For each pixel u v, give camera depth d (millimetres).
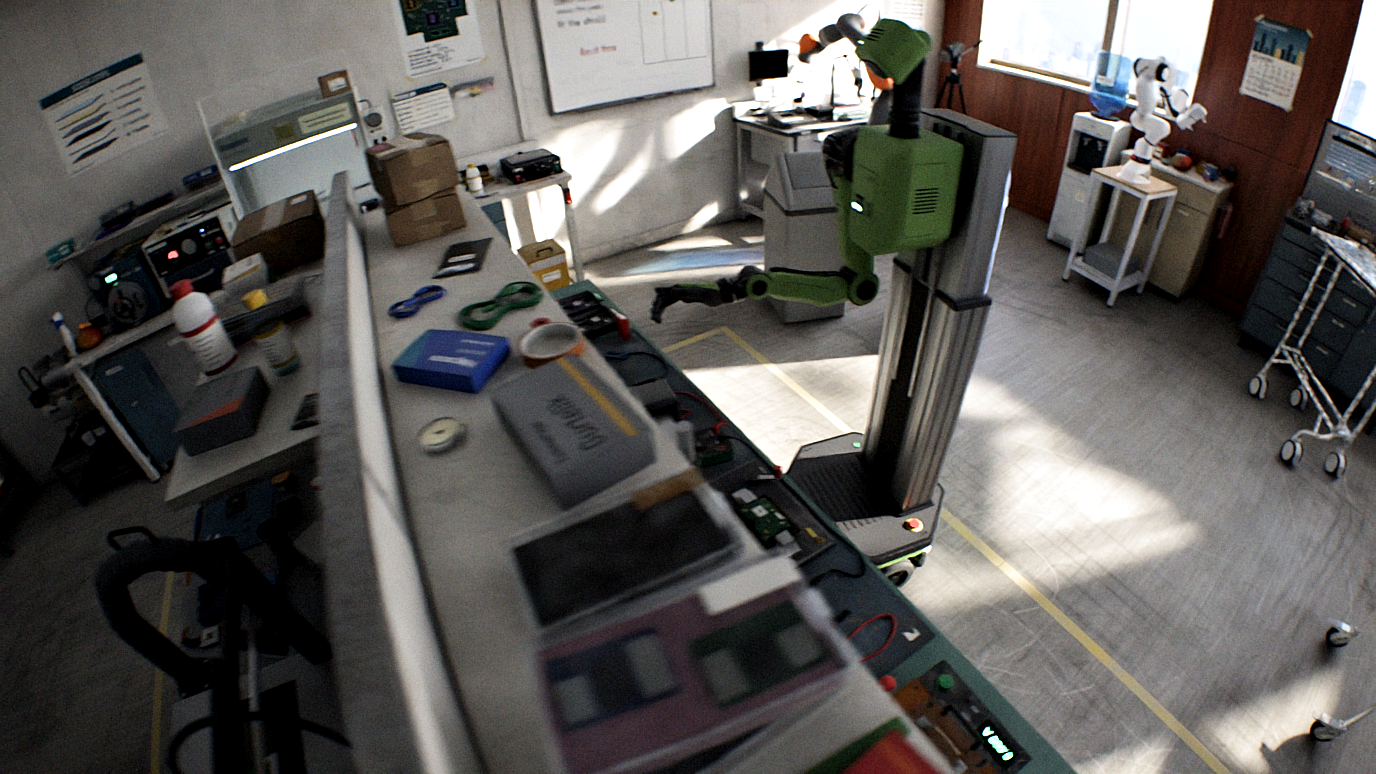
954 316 1185
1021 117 3740
